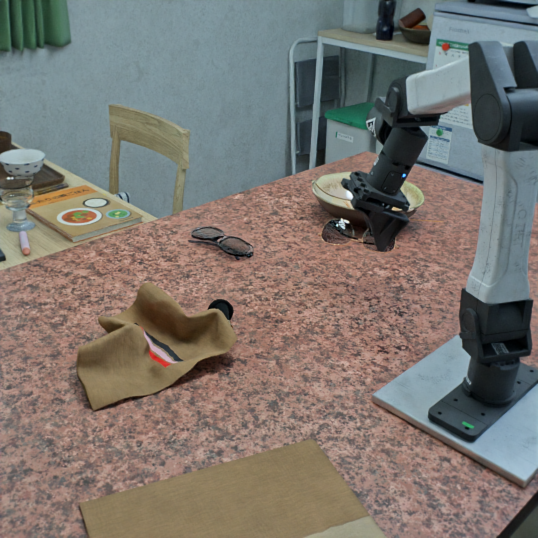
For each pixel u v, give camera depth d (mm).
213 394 963
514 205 841
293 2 3296
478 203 1636
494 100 802
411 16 2960
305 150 3608
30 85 2552
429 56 2635
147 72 2878
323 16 3467
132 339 1010
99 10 2634
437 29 2578
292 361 1039
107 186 2942
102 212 1620
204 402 947
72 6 2555
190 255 1341
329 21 3509
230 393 966
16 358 1021
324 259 1346
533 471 833
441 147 2711
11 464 830
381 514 782
